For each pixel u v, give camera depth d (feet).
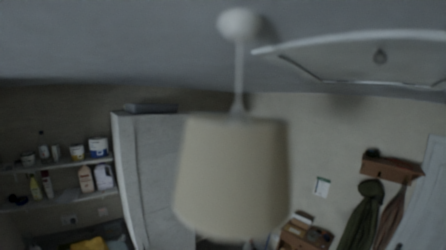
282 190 0.762
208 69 2.419
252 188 0.693
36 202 2.679
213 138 0.728
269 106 6.059
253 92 6.568
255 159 0.695
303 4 0.622
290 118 5.418
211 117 1.269
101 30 0.922
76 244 2.949
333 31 0.816
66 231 3.517
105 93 3.990
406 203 2.565
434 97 1.622
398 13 0.416
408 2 0.317
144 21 0.879
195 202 0.765
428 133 2.184
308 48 1.101
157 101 5.017
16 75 1.637
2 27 0.467
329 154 4.423
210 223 0.719
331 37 0.876
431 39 0.397
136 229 3.086
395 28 0.536
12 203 2.301
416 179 2.232
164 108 3.411
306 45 1.049
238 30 0.820
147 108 3.159
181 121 3.448
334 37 0.861
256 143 0.695
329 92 4.086
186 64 2.110
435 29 0.339
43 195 3.017
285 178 0.780
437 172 2.015
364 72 1.507
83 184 3.501
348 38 0.793
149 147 3.081
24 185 2.771
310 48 1.093
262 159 0.700
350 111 3.850
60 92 3.228
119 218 4.640
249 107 6.839
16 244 2.159
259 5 0.697
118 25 0.890
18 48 0.824
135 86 4.496
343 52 1.088
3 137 2.351
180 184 0.875
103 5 0.637
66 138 3.480
